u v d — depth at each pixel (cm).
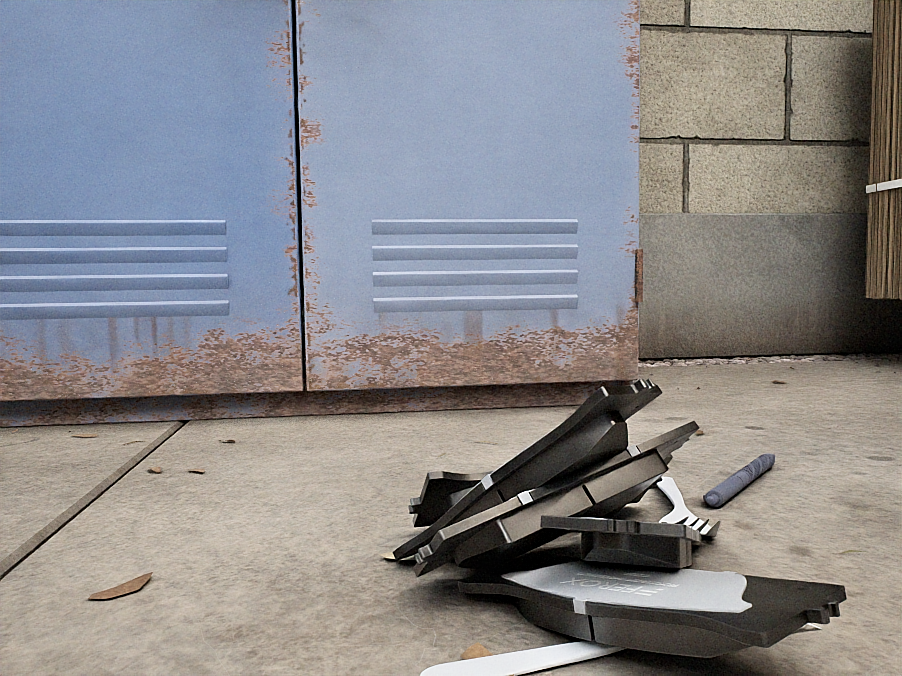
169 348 74.7
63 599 32.8
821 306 136.3
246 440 66.9
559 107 78.6
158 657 27.5
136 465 60.4
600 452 30.9
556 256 79.6
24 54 70.8
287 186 75.2
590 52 78.6
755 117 132.3
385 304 77.1
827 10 132.8
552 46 78.0
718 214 132.2
